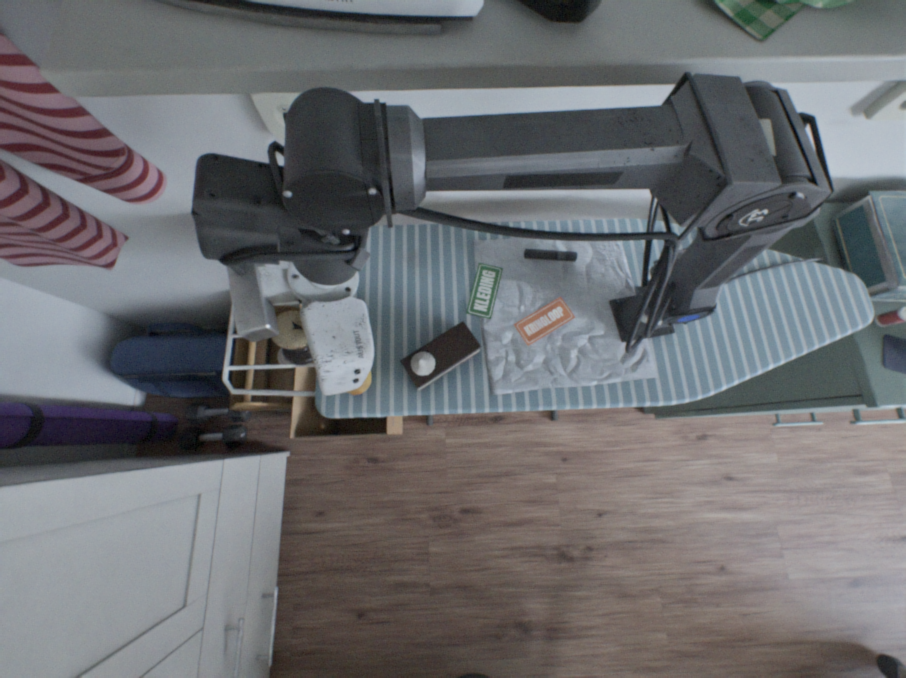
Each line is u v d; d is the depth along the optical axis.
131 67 0.241
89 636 0.587
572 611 1.246
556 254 0.631
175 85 0.251
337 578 1.264
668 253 0.255
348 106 0.193
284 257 0.240
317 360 0.296
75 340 1.166
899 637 1.236
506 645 1.218
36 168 0.599
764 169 0.208
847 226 0.710
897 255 0.637
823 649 1.224
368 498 1.333
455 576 1.270
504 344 0.606
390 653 1.208
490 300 0.625
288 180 0.183
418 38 0.250
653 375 0.595
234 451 1.371
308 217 0.211
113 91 0.254
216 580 0.893
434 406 0.578
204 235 0.228
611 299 0.629
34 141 0.401
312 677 1.188
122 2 0.256
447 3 0.234
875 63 0.255
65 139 0.396
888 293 0.656
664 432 1.407
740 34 0.255
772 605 1.257
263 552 1.119
